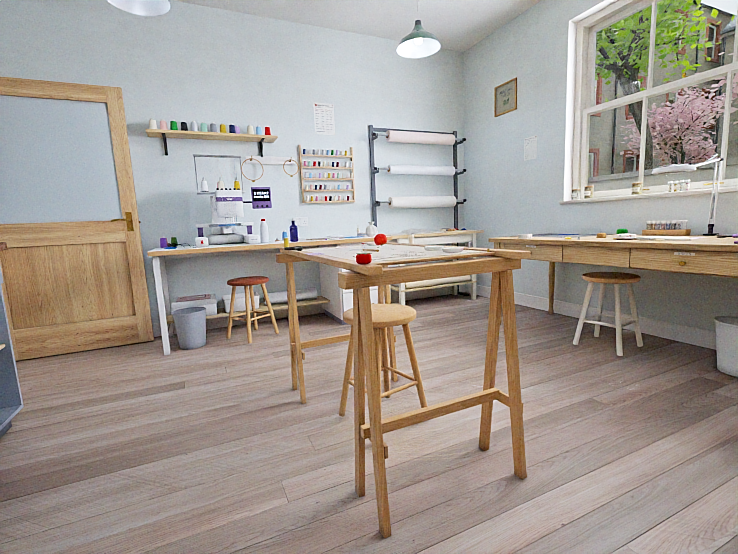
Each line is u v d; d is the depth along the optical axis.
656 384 1.996
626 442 1.507
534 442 1.534
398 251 1.527
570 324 3.141
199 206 3.367
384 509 1.098
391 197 3.967
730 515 1.130
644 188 2.855
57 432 1.780
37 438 1.735
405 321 1.570
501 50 3.817
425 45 3.125
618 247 2.232
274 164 3.590
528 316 3.448
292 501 1.266
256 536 1.129
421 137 4.008
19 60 2.764
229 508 1.247
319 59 3.664
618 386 1.992
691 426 1.598
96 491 1.359
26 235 2.763
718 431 1.553
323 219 3.858
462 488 1.292
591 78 3.185
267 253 3.661
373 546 1.076
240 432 1.708
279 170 3.622
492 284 1.358
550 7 3.277
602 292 2.636
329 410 1.873
